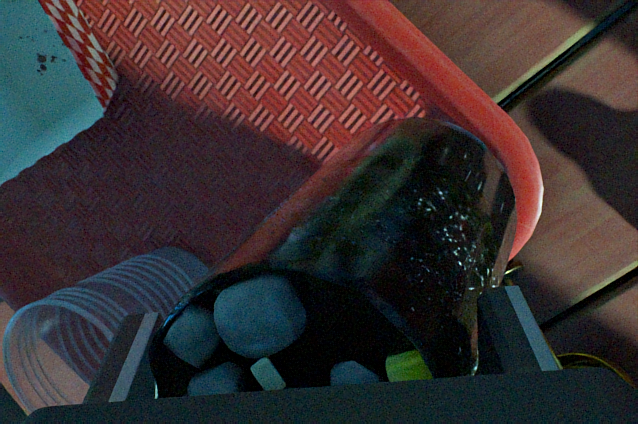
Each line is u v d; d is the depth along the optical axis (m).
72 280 0.645
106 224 0.617
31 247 0.648
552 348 0.527
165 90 0.566
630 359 0.511
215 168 0.570
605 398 0.158
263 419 0.161
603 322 0.510
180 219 0.593
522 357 0.194
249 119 0.550
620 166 0.479
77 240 0.631
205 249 0.593
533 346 0.198
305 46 0.521
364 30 0.496
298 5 0.515
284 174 0.553
